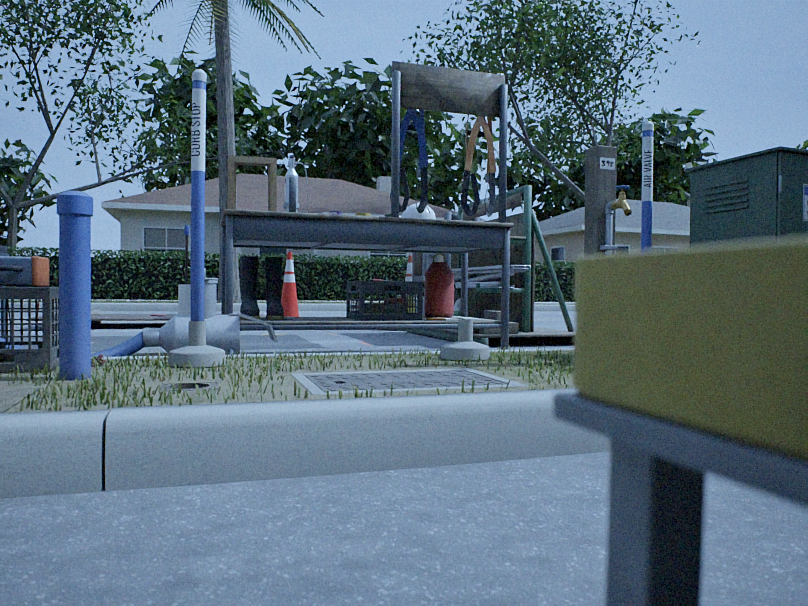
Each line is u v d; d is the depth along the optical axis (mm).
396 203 3690
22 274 2047
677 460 259
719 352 238
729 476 232
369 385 1892
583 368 323
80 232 1893
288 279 8108
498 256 5723
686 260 254
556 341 5446
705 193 2839
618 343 296
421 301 3912
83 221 1900
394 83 3666
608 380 303
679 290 258
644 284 279
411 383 1939
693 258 251
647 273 277
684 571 314
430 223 3783
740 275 228
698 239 2891
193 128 2285
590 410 317
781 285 211
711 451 241
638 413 290
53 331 2117
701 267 246
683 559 313
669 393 263
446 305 4180
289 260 8131
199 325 2300
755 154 2564
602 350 308
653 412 274
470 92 3859
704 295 245
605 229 2458
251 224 3459
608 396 303
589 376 318
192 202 2294
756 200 2579
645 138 2911
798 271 205
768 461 216
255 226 3466
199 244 2299
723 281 236
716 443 239
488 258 5921
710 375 242
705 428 246
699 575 317
